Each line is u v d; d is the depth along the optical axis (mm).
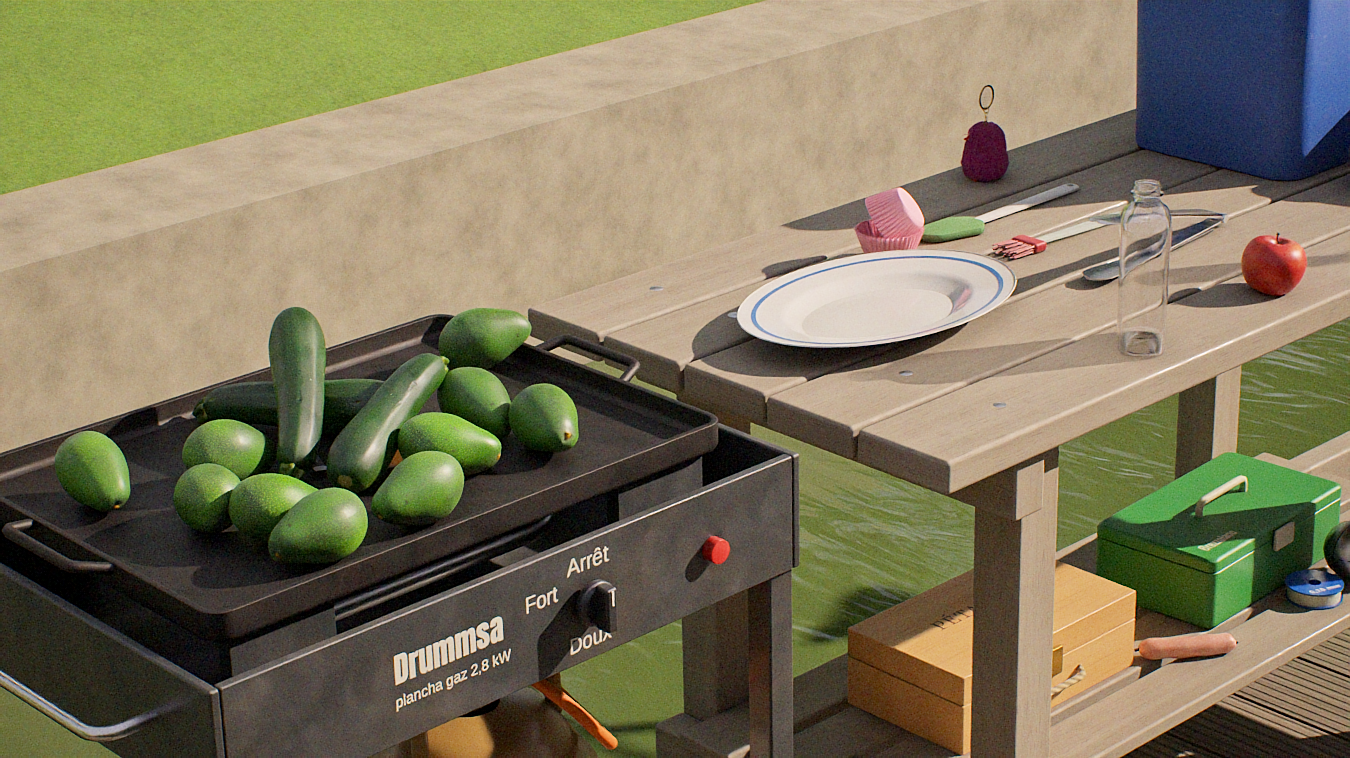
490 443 2318
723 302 2868
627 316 2835
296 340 2389
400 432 2316
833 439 2563
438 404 2488
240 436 2298
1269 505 3336
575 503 2283
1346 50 3198
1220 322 2777
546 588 2212
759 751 2486
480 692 2190
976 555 2695
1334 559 3322
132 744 2110
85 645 2124
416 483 2208
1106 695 3114
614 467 2303
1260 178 3221
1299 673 3629
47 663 2183
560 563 2216
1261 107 3190
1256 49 3172
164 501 2299
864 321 2787
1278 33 3143
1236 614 3268
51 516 2276
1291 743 3456
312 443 2321
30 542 2164
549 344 2565
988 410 2572
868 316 2801
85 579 2413
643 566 2285
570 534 2477
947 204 3159
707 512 2323
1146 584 3269
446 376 2419
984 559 2688
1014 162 3306
